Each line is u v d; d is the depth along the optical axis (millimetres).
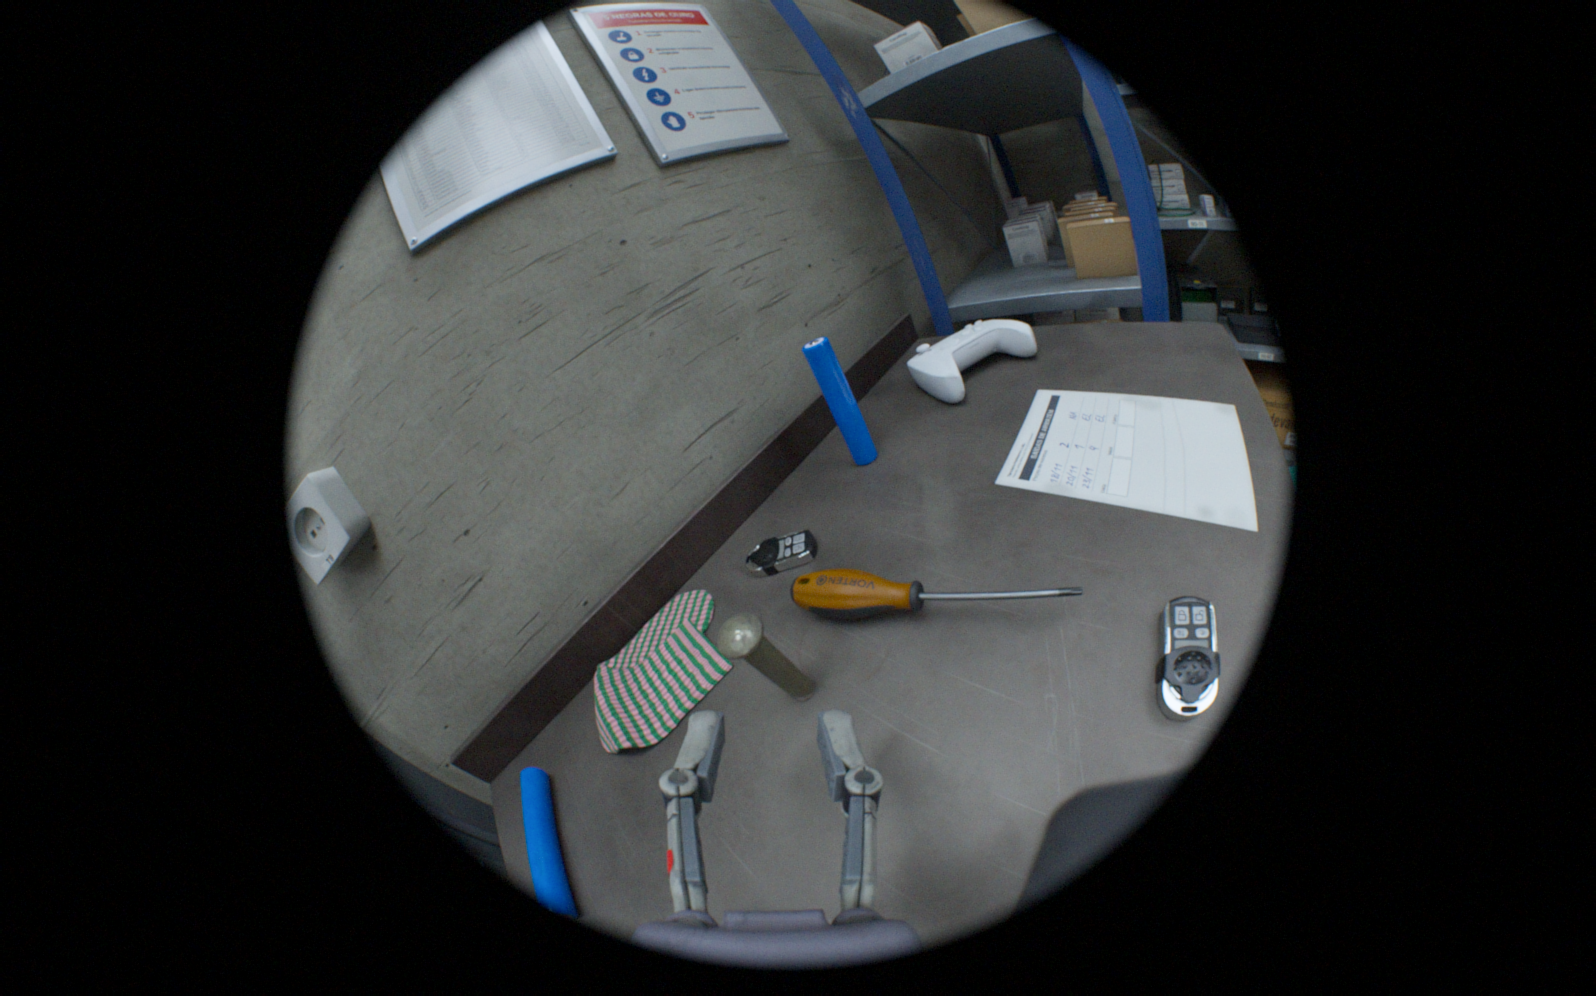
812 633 236
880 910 78
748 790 158
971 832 96
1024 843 79
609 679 254
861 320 562
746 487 384
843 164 506
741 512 383
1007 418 316
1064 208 563
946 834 101
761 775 164
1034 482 241
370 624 170
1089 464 223
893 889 86
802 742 173
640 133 292
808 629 240
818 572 239
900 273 629
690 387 385
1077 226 373
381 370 179
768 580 298
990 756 123
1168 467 176
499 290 244
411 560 208
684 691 231
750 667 233
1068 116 641
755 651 162
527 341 270
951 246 777
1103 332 340
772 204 425
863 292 561
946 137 781
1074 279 433
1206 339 225
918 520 274
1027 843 79
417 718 187
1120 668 117
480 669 247
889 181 469
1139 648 118
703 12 271
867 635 215
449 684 222
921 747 144
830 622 237
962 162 850
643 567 315
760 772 165
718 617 288
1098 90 178
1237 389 164
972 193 889
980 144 990
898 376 503
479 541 254
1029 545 206
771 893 100
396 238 161
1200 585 113
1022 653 157
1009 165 955
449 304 214
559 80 204
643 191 314
